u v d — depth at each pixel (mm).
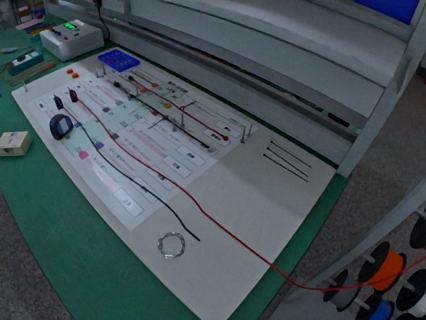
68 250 511
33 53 1073
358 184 1747
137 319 434
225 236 557
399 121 2389
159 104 866
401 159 1978
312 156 749
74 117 772
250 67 747
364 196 1674
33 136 741
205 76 910
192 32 808
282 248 544
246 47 704
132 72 1007
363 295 1198
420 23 378
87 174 640
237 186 653
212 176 670
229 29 706
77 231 545
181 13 790
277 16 404
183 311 454
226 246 540
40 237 521
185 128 790
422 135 2271
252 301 476
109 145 717
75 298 443
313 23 402
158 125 791
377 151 2018
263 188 655
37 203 581
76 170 646
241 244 546
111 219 560
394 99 503
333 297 779
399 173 1858
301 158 738
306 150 787
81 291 455
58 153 681
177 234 548
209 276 493
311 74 616
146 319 436
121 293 465
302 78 641
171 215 582
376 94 525
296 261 539
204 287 476
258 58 699
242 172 687
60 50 1029
